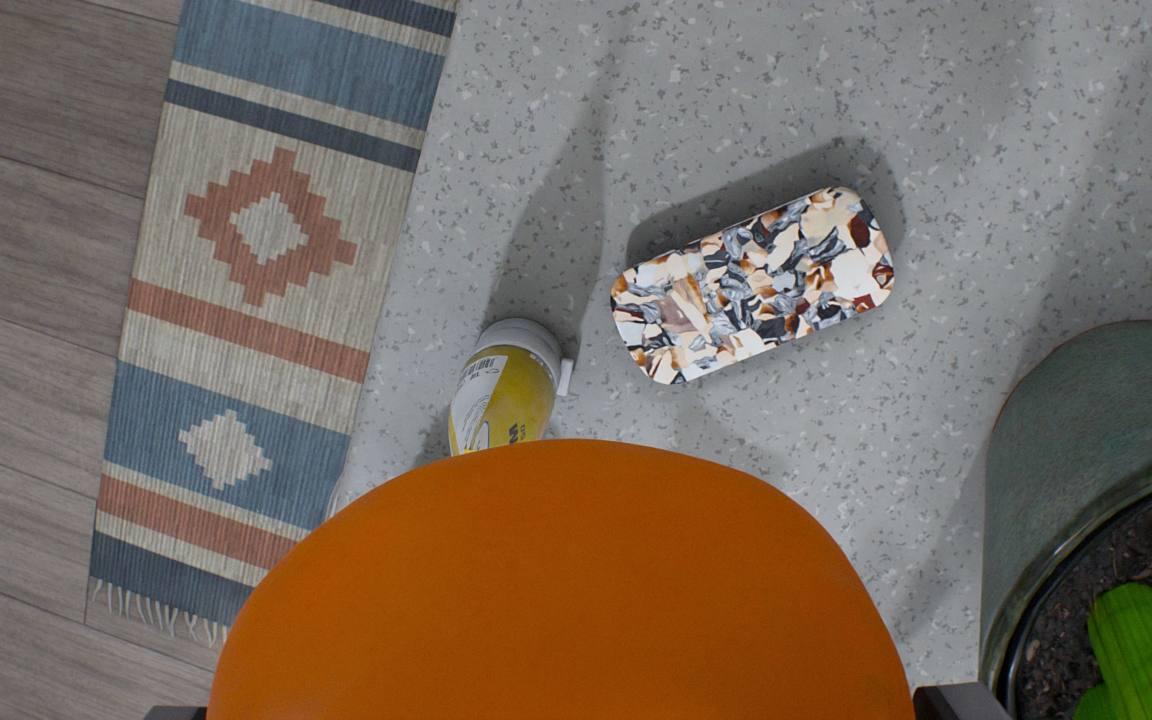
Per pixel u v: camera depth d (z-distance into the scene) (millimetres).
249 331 1484
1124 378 367
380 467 473
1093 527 310
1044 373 412
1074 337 420
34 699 1751
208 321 1486
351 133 1383
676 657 111
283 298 1463
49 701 1747
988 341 428
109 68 1392
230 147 1405
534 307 443
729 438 452
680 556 116
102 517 1607
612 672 110
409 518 122
